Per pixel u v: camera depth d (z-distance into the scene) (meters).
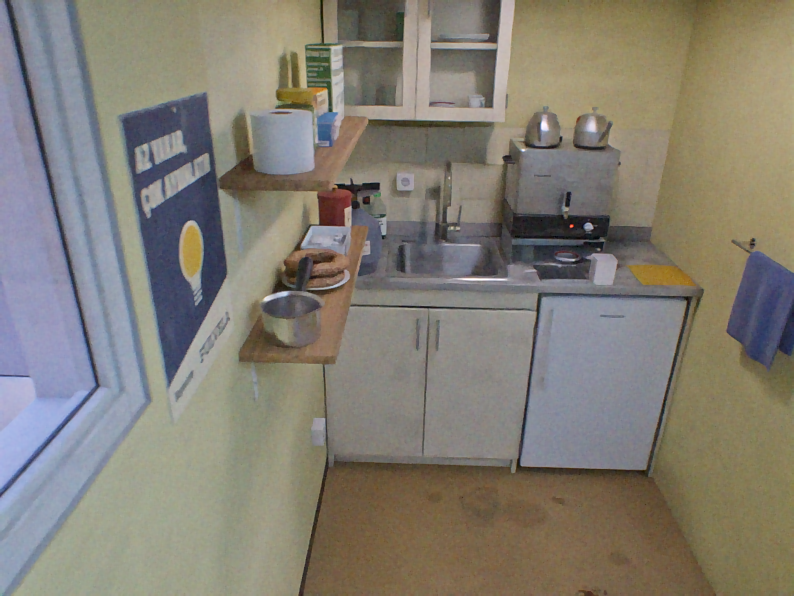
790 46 1.627
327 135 1.256
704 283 2.067
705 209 2.074
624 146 2.395
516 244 2.465
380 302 2.153
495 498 2.331
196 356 0.898
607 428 2.346
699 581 1.989
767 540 1.672
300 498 1.844
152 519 0.761
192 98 0.855
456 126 2.381
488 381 2.259
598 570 2.024
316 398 2.118
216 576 1.029
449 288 2.089
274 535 1.485
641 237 2.539
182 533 0.865
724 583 1.889
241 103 1.104
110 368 0.671
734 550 1.837
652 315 2.132
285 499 1.611
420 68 2.041
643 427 2.339
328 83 1.422
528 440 2.382
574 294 2.137
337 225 1.744
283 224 1.495
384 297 2.144
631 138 2.381
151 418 0.750
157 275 0.752
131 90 0.674
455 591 1.939
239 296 1.124
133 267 0.690
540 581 1.979
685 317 2.159
